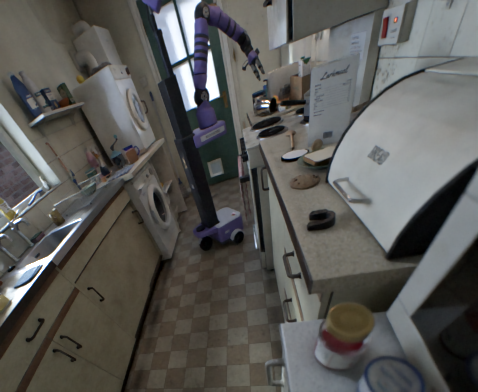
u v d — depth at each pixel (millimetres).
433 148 248
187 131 1313
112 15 1760
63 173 1556
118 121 1753
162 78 2177
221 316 1567
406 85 326
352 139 403
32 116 1311
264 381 1187
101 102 1635
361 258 345
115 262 1443
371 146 351
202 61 1101
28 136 1285
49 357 913
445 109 249
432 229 270
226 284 1747
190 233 2474
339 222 416
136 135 1846
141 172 1755
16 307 770
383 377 238
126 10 1732
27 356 819
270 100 1153
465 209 169
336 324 260
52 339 935
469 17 358
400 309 289
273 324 1379
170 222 2199
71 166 1636
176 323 1681
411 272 314
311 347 359
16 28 1181
